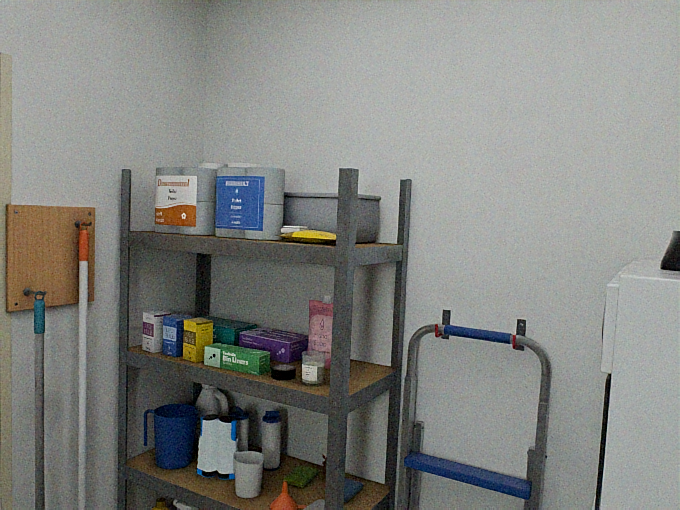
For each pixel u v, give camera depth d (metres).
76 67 1.598
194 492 1.637
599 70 1.405
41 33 1.501
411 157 1.663
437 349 1.648
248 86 1.949
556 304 1.479
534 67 1.481
